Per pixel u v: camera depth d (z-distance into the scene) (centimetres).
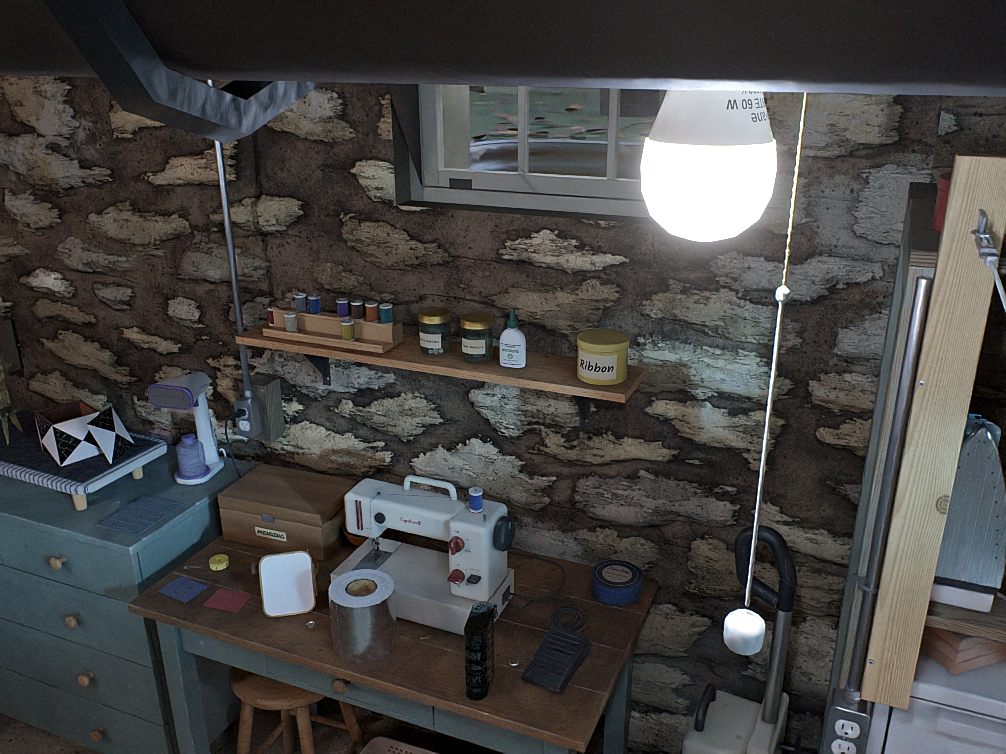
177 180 231.8
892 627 123.3
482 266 206.3
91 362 267.9
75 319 264.6
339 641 182.3
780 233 177.6
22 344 281.0
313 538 216.1
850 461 187.3
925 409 111.6
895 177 163.9
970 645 131.0
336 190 215.4
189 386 225.9
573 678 177.6
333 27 8.6
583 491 214.1
